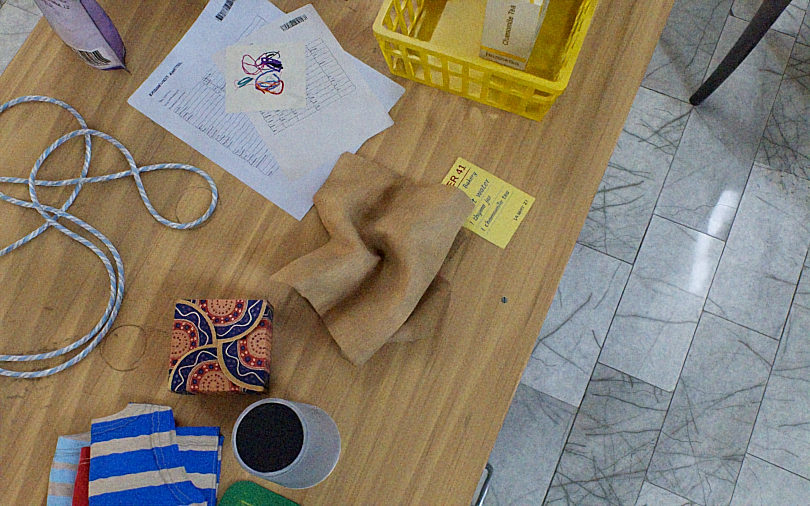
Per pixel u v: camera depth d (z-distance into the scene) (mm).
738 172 1696
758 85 1763
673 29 1813
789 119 1734
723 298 1608
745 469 1501
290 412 610
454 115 862
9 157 858
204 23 899
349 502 736
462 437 752
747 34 1501
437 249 779
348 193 790
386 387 769
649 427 1530
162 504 716
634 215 1670
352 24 902
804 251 1636
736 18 1819
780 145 1714
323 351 782
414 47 781
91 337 788
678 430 1527
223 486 743
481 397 764
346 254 752
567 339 1588
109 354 786
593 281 1626
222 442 753
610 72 875
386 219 778
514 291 797
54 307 803
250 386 733
